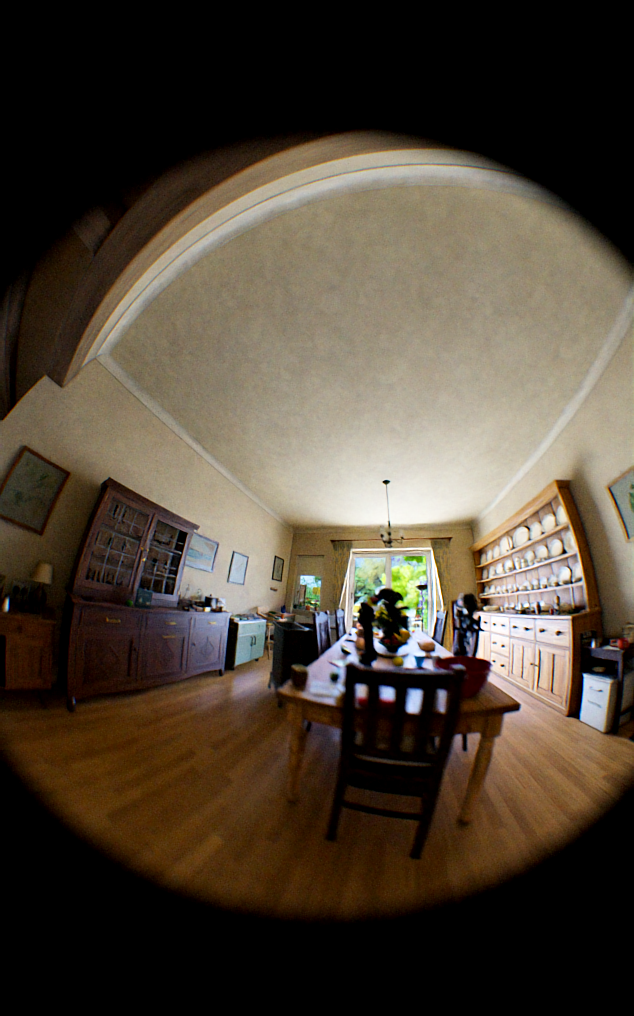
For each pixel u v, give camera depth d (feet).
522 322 1.987
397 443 6.924
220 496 9.091
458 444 6.373
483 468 7.307
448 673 1.538
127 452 4.473
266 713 4.296
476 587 11.545
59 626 2.167
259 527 12.425
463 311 2.365
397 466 8.220
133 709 2.470
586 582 2.977
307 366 4.397
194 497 7.514
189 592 6.965
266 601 12.658
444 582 12.073
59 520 2.557
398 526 14.770
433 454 7.159
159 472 5.790
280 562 14.855
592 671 1.788
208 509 8.322
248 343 3.677
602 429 2.266
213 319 2.914
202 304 2.495
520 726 2.371
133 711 2.406
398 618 2.908
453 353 3.402
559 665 2.824
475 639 3.426
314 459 8.312
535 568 5.938
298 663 5.593
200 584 7.597
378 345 3.665
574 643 2.575
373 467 8.488
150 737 1.937
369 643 3.378
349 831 0.921
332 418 6.147
